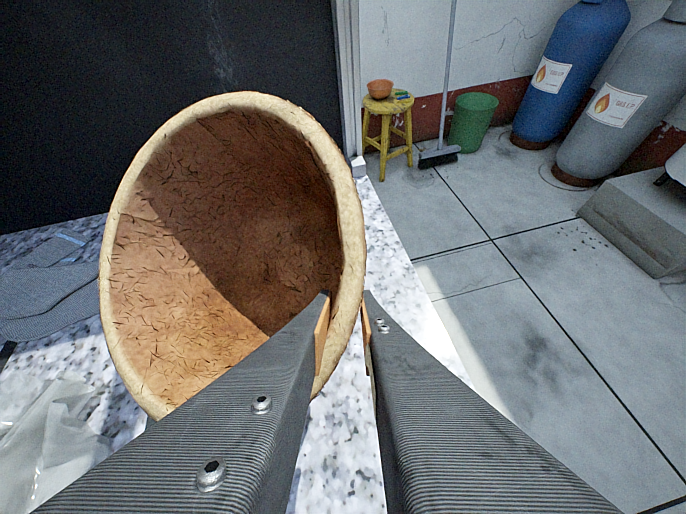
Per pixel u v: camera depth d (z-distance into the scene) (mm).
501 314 1081
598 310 1060
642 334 991
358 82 385
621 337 990
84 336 330
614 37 1247
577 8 1265
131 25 305
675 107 1232
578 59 1323
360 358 287
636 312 1043
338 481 226
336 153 90
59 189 427
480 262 1243
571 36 1289
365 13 1274
